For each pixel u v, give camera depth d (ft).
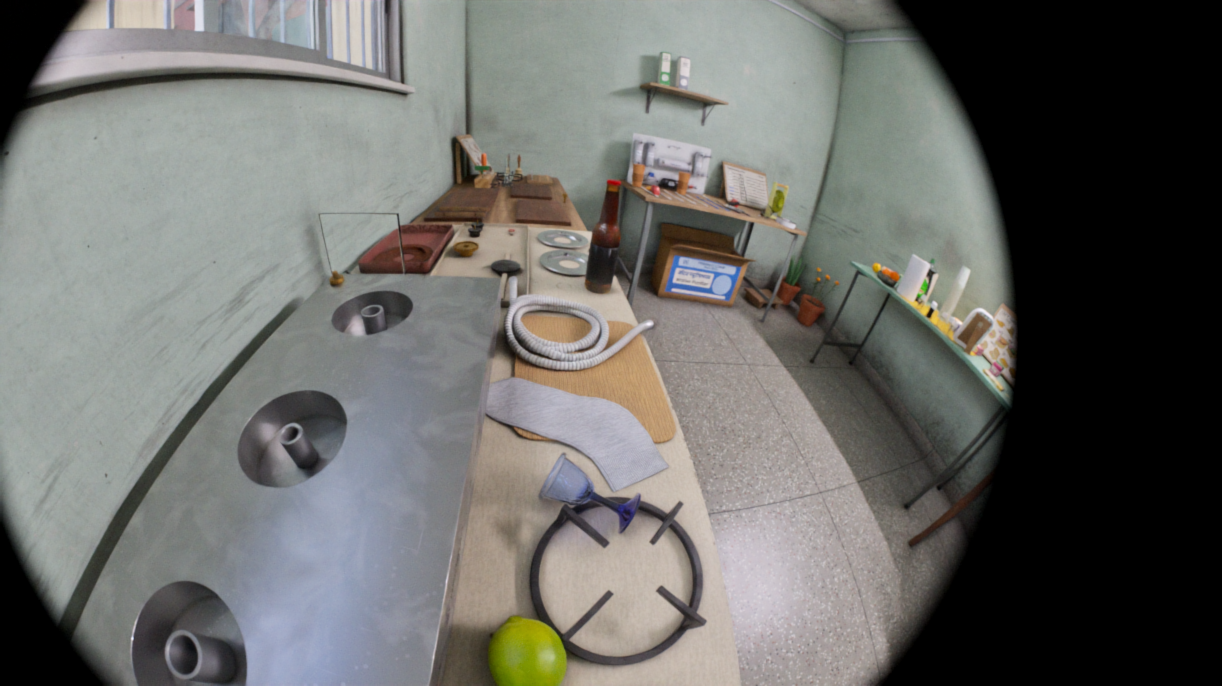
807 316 6.260
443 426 0.902
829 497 2.735
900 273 3.558
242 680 0.341
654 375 1.485
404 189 3.620
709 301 7.110
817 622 1.518
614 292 2.202
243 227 1.351
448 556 0.599
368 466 0.780
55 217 0.383
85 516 0.450
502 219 3.852
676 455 1.116
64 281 0.459
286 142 1.532
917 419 2.906
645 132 6.267
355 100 2.163
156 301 0.883
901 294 2.796
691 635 0.570
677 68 5.035
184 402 1.041
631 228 7.739
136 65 0.443
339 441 0.994
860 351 4.859
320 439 0.993
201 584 0.431
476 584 0.771
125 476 0.676
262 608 0.434
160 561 0.432
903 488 2.297
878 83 2.726
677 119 5.920
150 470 0.806
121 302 0.712
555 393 1.392
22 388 0.301
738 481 3.304
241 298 1.407
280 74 1.263
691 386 4.830
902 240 3.388
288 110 1.461
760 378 4.889
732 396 4.578
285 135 1.505
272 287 1.655
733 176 6.137
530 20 5.056
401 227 3.185
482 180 5.196
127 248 0.710
